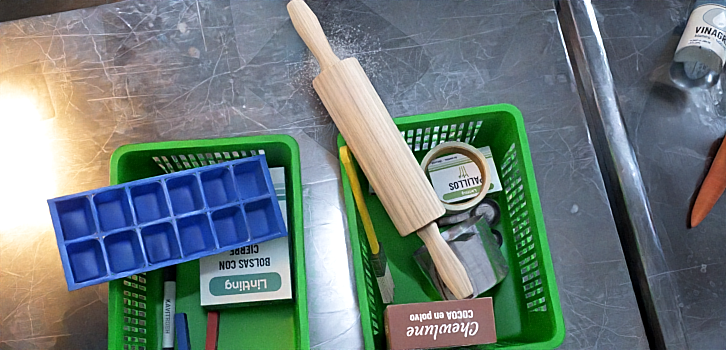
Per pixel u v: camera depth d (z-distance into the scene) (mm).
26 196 1046
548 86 1083
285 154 971
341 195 1045
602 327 1001
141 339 999
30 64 1093
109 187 893
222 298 960
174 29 1106
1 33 1105
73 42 1101
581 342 997
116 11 1113
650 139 1076
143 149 942
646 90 1093
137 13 1112
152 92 1082
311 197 1045
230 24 1107
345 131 900
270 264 970
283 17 1110
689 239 1041
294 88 1083
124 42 1101
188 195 954
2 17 2097
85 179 1052
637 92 1093
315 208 1041
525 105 1076
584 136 1065
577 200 1042
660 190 1058
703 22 1041
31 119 1073
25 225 1036
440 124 964
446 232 1015
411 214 881
